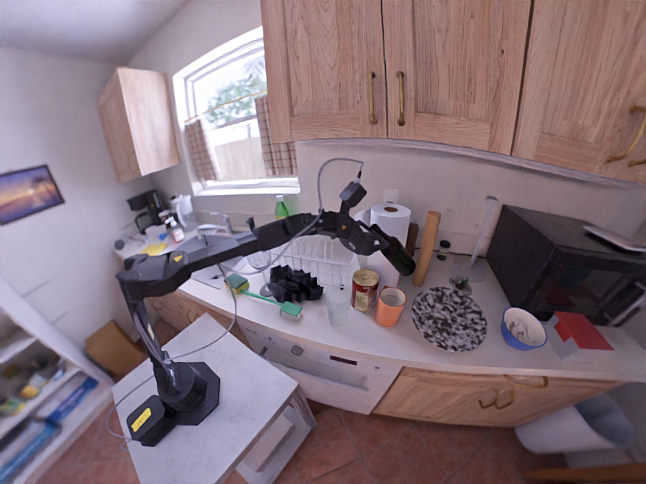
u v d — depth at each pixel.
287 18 0.337
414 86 0.350
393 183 0.800
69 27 0.372
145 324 0.271
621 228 0.379
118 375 0.988
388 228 0.538
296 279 0.652
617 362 0.205
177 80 0.864
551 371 0.271
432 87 0.335
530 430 0.493
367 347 0.475
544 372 0.282
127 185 1.205
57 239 0.732
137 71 0.658
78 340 0.839
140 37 0.655
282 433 0.688
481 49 0.240
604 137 0.193
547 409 0.397
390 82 0.365
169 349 0.525
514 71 0.231
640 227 0.328
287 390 0.439
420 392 0.573
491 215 0.678
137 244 1.158
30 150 0.510
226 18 0.571
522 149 0.308
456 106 0.337
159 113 0.893
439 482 0.503
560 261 0.293
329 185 0.912
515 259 0.485
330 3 0.286
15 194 0.481
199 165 1.203
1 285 0.412
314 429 0.860
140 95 0.733
